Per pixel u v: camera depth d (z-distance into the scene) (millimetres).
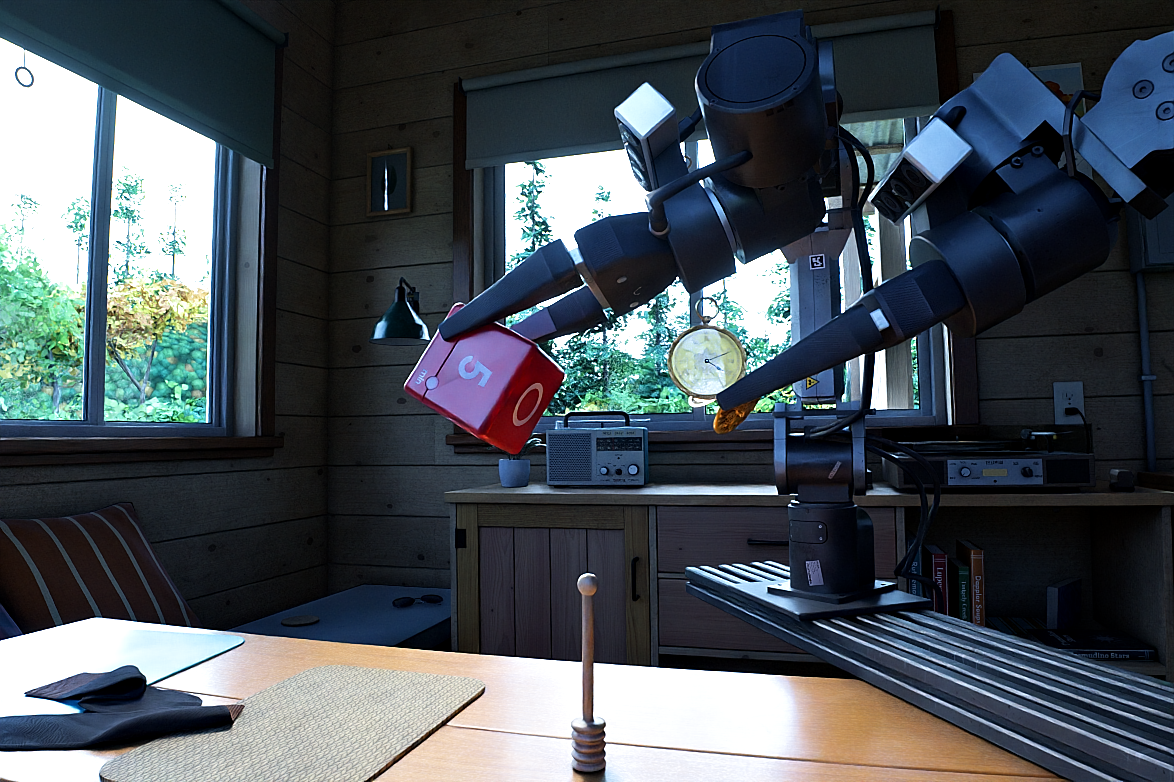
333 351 2553
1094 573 1847
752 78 352
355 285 2543
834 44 2102
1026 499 1537
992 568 1932
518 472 2069
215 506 2032
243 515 2136
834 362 366
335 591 2499
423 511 2422
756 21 371
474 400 404
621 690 553
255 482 2190
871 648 548
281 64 2320
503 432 418
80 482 1636
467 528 1909
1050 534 1897
